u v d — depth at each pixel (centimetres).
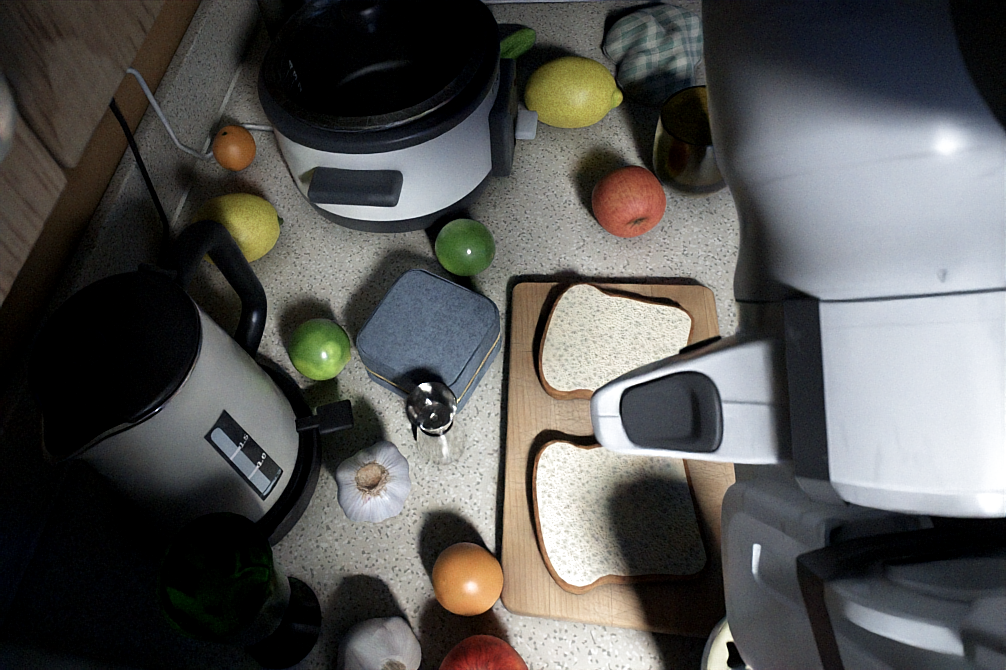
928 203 18.1
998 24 11.5
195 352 49.5
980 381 17.4
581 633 54.4
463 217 78.0
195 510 56.0
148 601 62.0
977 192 17.8
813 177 19.6
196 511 56.1
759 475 29.6
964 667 19.2
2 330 64.7
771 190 20.8
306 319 74.7
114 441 48.1
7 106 12.4
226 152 84.9
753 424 21.1
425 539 60.3
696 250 70.3
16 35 18.1
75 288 70.3
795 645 26.0
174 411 48.8
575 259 72.4
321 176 69.5
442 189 71.9
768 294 20.8
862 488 20.1
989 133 17.6
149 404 47.3
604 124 81.3
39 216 19.3
